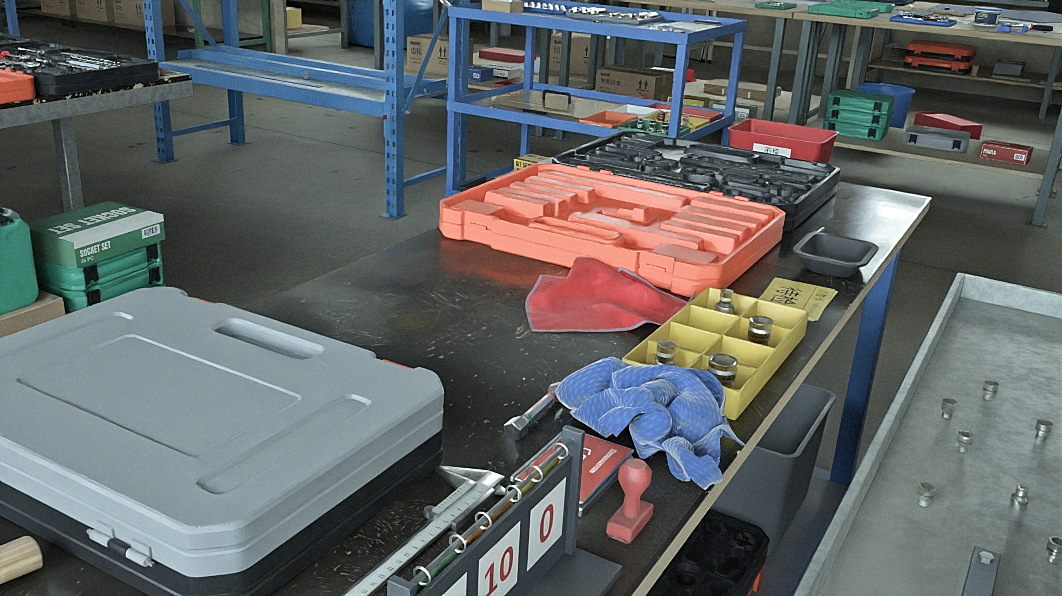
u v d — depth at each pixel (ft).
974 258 12.499
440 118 18.780
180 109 18.356
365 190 13.970
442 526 2.476
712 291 3.903
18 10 26.506
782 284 4.252
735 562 5.189
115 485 2.173
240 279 10.564
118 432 2.382
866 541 3.258
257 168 14.773
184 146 15.787
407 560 2.343
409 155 15.982
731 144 10.237
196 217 12.454
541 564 2.271
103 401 2.530
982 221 14.088
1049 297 5.206
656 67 19.981
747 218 4.688
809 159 9.863
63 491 2.252
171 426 2.431
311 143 16.404
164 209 12.692
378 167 15.182
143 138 16.142
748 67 27.079
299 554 2.282
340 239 11.945
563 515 2.320
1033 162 14.613
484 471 2.725
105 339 2.860
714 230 4.485
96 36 26.327
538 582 2.279
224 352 2.820
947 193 15.457
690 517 2.611
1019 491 3.467
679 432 2.892
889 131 16.230
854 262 4.303
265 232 12.047
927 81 25.249
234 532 2.070
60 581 2.238
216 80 13.739
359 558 2.369
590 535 2.502
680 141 6.222
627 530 2.455
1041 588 3.072
